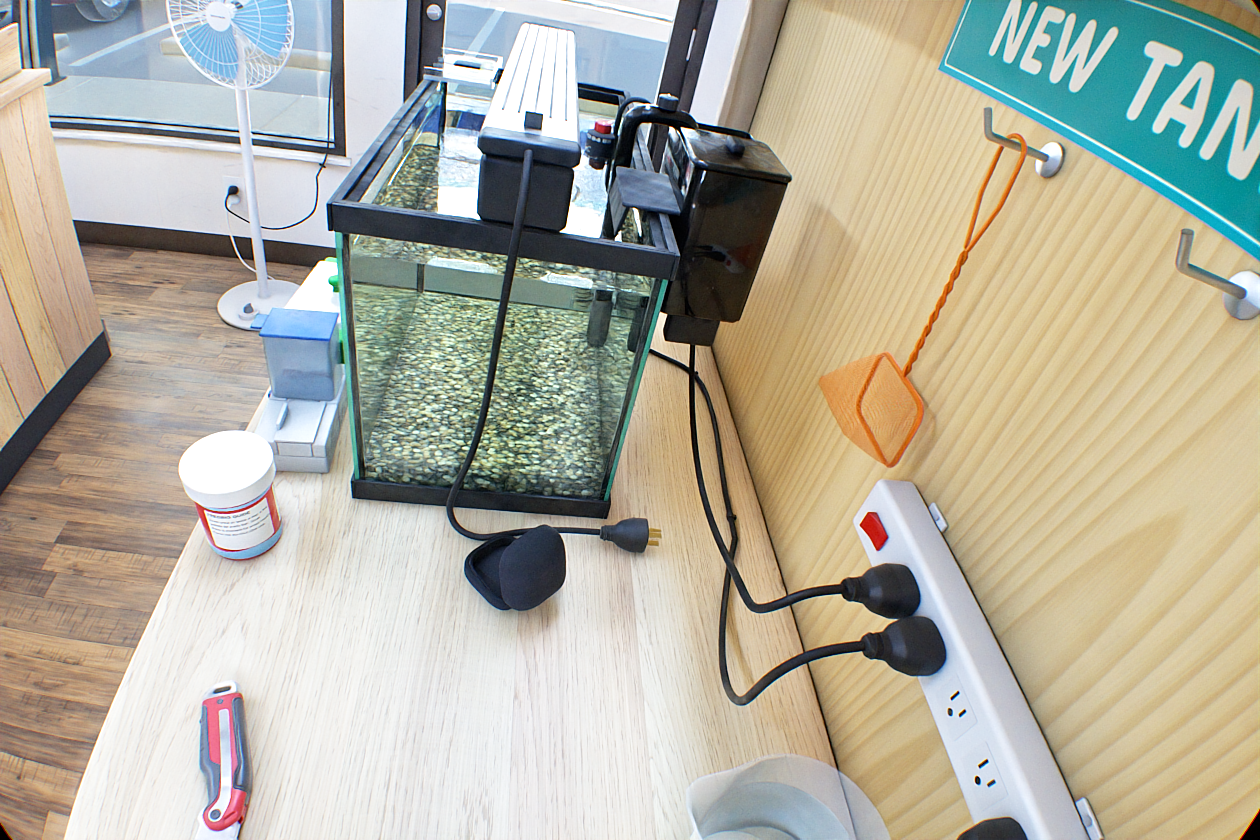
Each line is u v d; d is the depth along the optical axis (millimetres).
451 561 599
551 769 474
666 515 700
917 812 414
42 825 934
